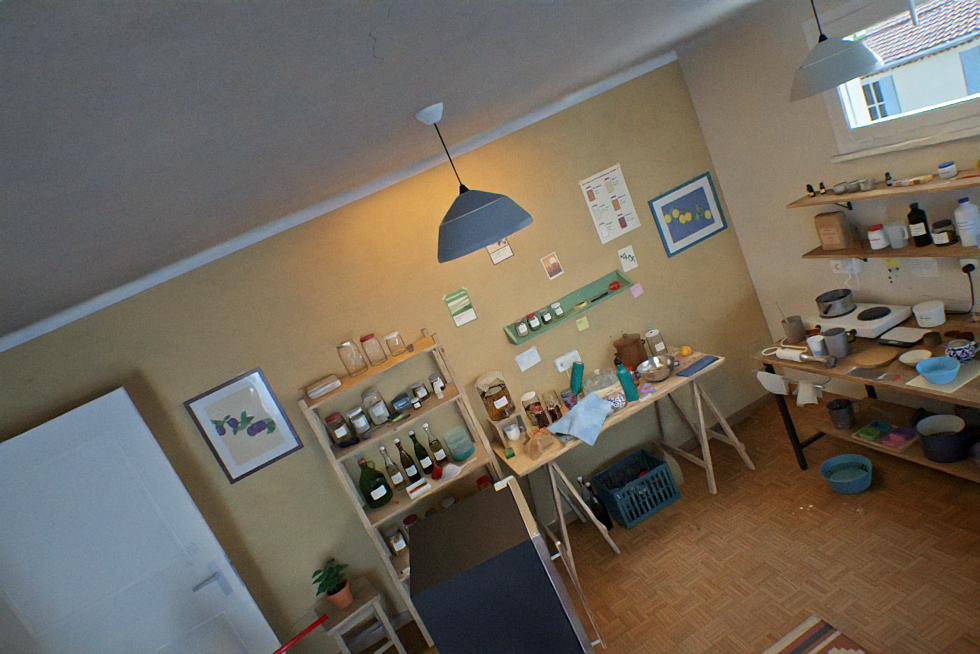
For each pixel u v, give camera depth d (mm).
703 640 2859
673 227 4170
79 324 3222
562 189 3916
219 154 1325
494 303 3865
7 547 2807
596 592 3448
